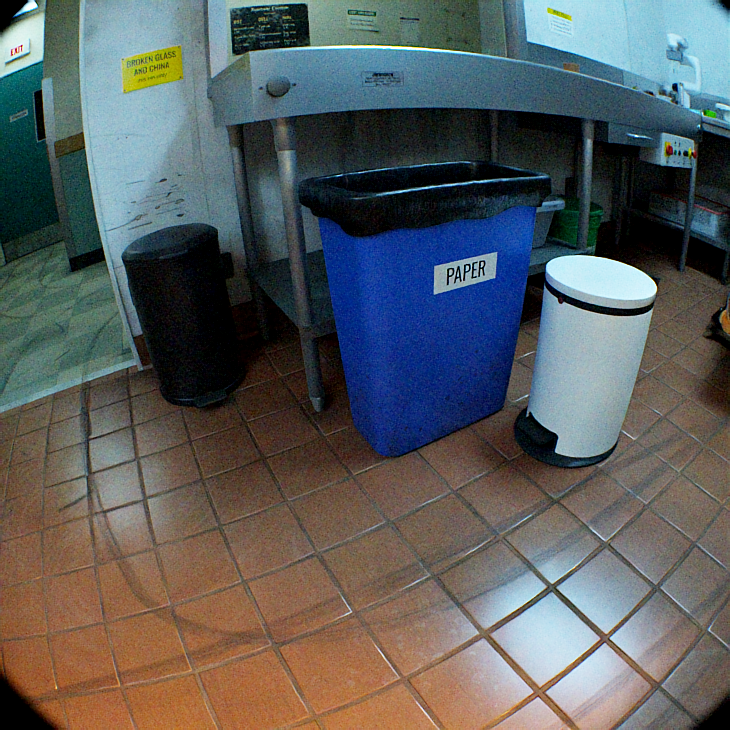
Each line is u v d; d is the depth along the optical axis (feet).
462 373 3.409
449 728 1.660
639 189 8.079
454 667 2.001
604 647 1.926
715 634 1.720
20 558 2.440
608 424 3.097
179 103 3.764
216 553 2.752
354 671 2.019
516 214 2.912
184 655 2.039
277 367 4.746
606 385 2.904
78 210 8.282
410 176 3.258
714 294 5.952
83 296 7.225
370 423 3.438
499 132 5.807
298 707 1.806
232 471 3.449
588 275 2.839
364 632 2.247
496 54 5.352
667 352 4.553
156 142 3.848
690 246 8.166
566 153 6.605
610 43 5.960
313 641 2.195
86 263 8.939
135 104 3.526
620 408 3.058
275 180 4.705
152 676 1.865
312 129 4.617
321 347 5.052
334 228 2.772
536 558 2.596
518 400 4.052
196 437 3.816
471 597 2.408
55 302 7.175
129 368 4.889
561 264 3.042
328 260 3.049
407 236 2.579
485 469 3.345
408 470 3.403
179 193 4.237
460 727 1.657
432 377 3.261
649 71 6.762
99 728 1.424
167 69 3.498
